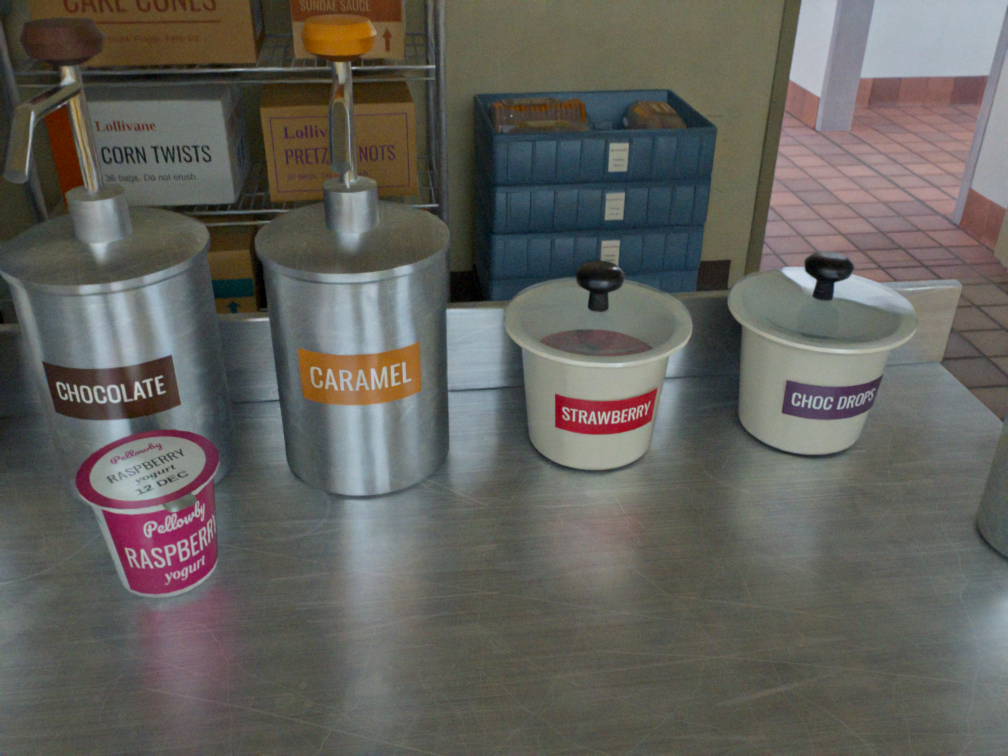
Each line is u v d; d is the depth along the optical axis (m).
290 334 0.568
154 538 0.503
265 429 0.681
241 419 0.692
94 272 0.520
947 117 4.899
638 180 2.375
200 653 0.498
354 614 0.524
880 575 0.556
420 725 0.460
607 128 2.695
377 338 0.559
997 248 3.285
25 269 0.524
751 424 0.673
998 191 3.325
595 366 0.577
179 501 0.491
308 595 0.536
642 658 0.498
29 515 0.594
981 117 3.390
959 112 4.990
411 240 0.562
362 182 0.565
